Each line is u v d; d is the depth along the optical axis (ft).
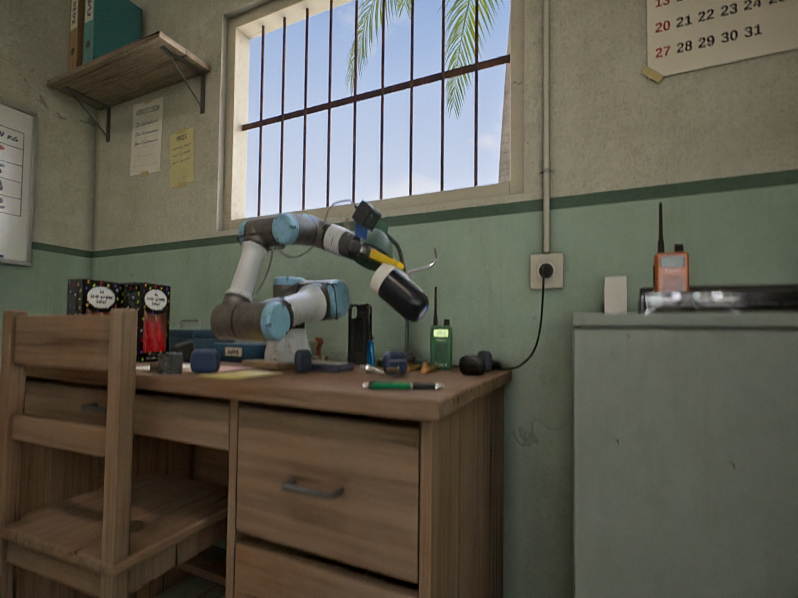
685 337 2.121
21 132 5.895
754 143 3.151
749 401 2.002
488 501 3.220
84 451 2.779
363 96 4.947
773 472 1.955
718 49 3.261
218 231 5.542
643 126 3.470
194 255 5.722
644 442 2.181
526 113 3.882
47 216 6.206
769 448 1.964
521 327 3.830
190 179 5.806
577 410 2.323
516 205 3.890
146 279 6.140
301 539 2.412
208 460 5.276
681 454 2.110
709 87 3.285
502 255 3.929
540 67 3.843
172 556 3.015
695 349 2.101
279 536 2.481
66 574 2.807
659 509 2.142
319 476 2.375
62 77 5.927
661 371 2.160
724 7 3.254
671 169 3.374
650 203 3.428
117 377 2.636
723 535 2.026
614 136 3.560
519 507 3.780
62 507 3.396
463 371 3.175
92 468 4.288
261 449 2.564
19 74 5.908
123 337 2.656
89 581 2.717
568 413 3.634
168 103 6.074
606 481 2.249
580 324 2.332
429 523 2.085
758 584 1.963
